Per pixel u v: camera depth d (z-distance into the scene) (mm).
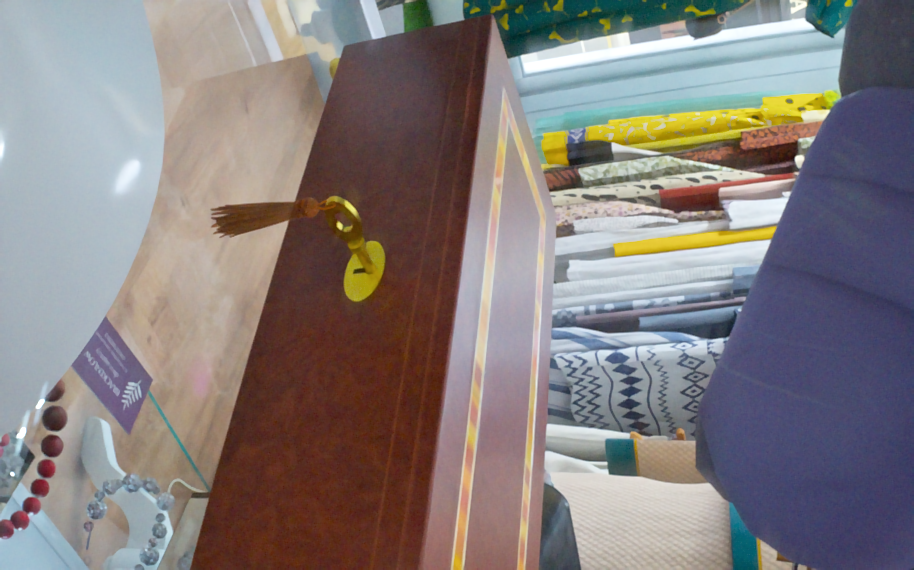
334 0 476
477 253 329
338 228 302
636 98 3345
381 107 382
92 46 182
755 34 3185
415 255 317
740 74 3201
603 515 1059
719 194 2023
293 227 349
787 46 3128
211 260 1937
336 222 301
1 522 521
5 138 158
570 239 2038
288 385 297
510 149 403
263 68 2258
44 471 562
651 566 986
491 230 353
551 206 486
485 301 332
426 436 267
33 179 165
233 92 2099
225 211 302
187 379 1799
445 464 268
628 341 1743
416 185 341
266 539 261
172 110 1842
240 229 303
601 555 1003
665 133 2250
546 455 1541
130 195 193
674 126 2236
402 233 327
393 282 312
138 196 196
